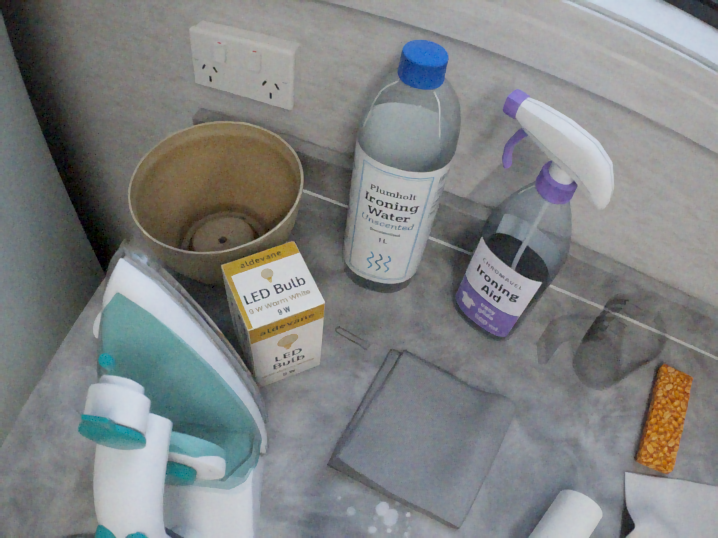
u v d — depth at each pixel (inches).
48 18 22.82
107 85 25.68
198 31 19.79
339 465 19.41
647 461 19.62
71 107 28.30
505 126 19.46
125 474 10.36
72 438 18.83
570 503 17.64
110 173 32.42
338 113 22.10
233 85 21.57
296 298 17.36
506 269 18.83
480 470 19.21
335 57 19.82
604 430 20.86
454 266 24.13
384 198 18.20
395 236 19.72
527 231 20.07
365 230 19.95
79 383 19.95
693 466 20.20
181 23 20.82
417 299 23.15
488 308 20.94
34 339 22.37
